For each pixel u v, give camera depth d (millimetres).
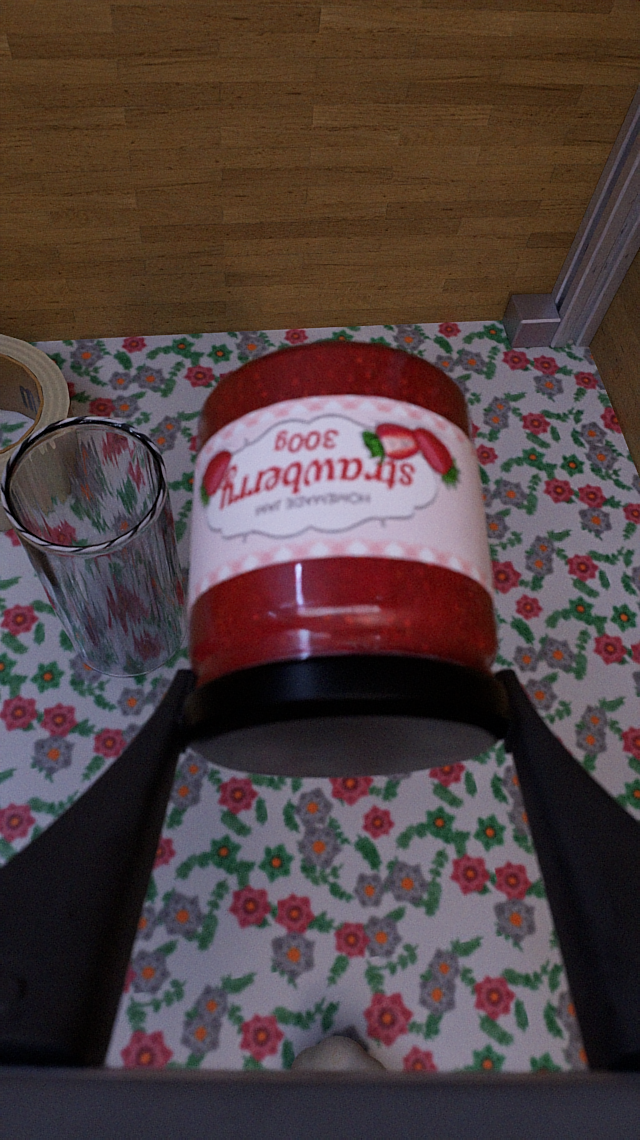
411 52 404
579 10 396
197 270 507
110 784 146
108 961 117
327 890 396
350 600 142
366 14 384
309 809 413
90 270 495
